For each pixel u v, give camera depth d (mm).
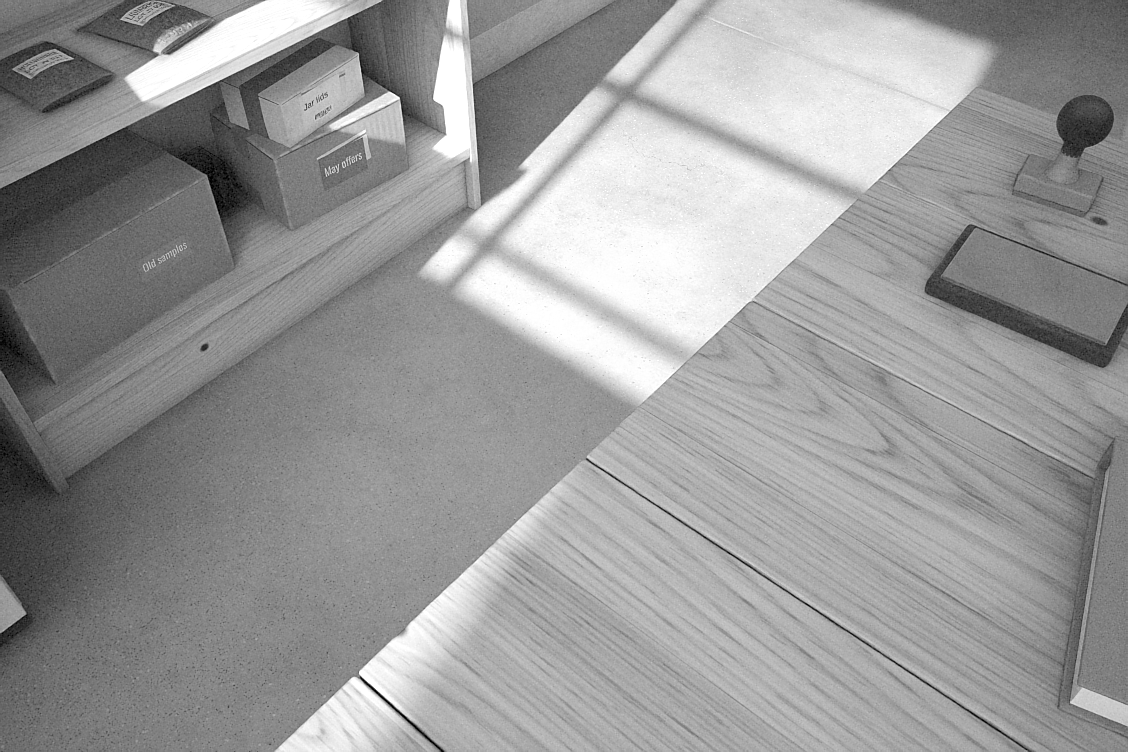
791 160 2286
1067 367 577
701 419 549
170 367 1725
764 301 614
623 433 542
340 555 1566
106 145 1692
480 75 2503
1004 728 432
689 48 2623
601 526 501
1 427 1639
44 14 1587
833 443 538
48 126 1376
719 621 466
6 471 1675
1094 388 566
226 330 1786
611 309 1948
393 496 1643
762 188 2214
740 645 458
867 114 2415
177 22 1520
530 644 457
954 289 605
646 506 510
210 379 1813
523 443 1720
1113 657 427
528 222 2129
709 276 2015
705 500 512
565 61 2576
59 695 1408
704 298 1970
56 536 1588
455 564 1556
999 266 616
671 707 437
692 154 2300
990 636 461
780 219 2140
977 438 541
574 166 2267
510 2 2459
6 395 1476
